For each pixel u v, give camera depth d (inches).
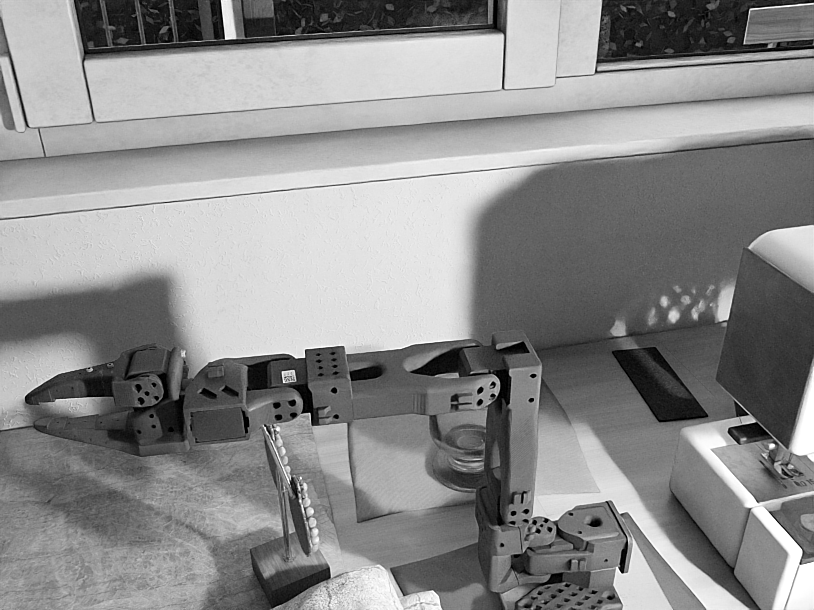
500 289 38.96
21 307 33.40
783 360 23.65
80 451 34.09
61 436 20.47
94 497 31.58
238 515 30.63
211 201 33.29
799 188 40.58
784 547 24.56
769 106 41.81
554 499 31.25
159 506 31.10
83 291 33.75
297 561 27.24
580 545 25.17
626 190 38.06
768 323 24.11
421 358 22.03
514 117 40.43
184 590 27.45
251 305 36.03
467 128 38.84
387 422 35.66
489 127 38.95
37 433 35.21
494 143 36.72
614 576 25.81
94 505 31.18
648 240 39.77
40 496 31.65
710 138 37.85
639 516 30.36
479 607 26.71
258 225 34.31
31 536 29.74
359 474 32.64
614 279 40.39
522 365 21.08
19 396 35.31
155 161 35.14
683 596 26.95
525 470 22.39
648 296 41.46
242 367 21.08
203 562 28.56
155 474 32.75
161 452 20.76
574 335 41.46
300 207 34.39
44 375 35.13
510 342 22.11
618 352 40.31
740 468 27.68
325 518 30.44
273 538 29.56
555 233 38.22
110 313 34.53
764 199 40.35
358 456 33.63
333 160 34.90
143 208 32.71
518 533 23.88
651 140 37.12
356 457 33.58
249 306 36.03
